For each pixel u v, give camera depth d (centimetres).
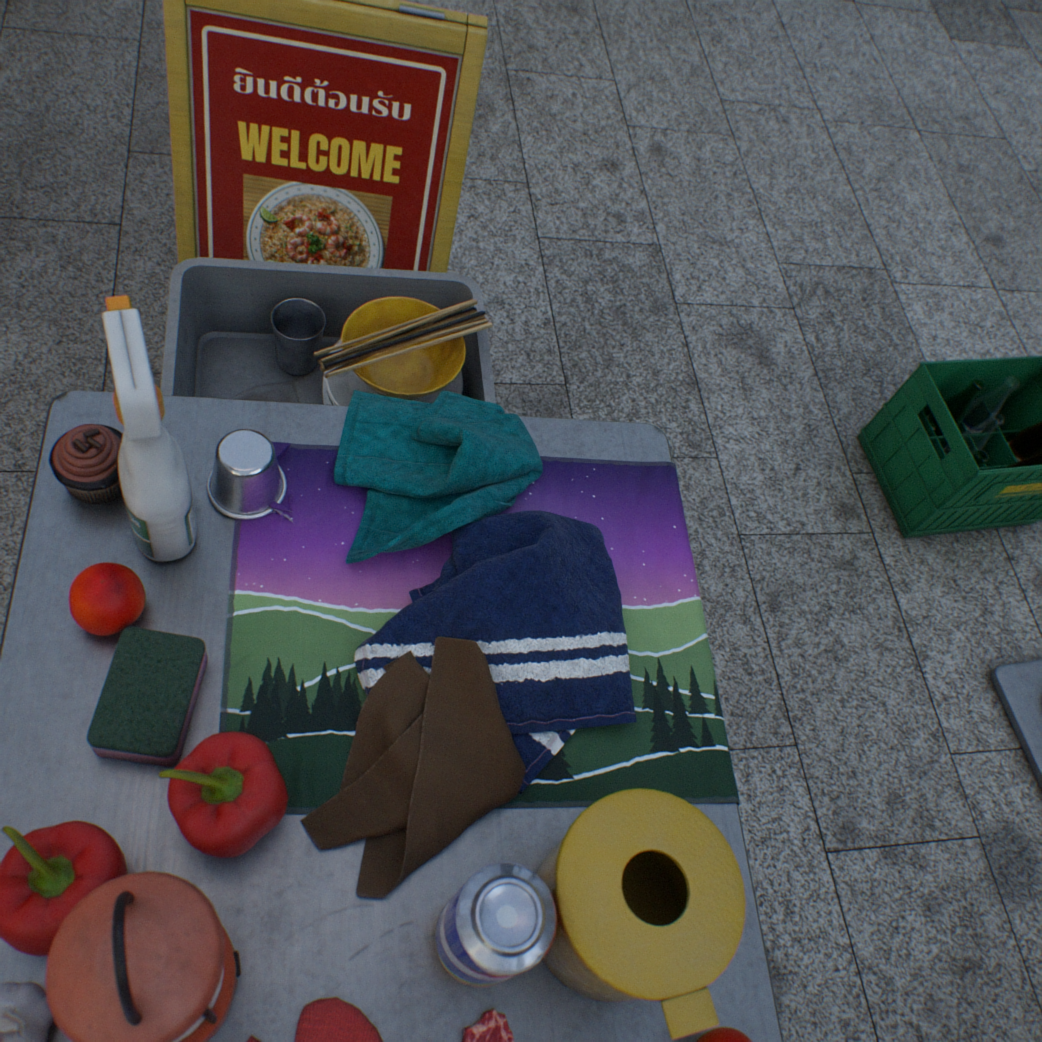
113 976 49.6
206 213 144.5
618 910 62.5
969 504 188.2
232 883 69.6
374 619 82.1
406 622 79.0
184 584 80.4
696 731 82.8
